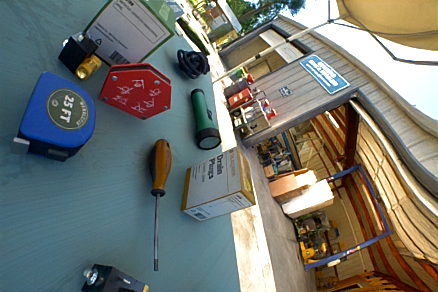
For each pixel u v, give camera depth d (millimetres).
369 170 4604
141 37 222
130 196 196
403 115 2253
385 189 3546
